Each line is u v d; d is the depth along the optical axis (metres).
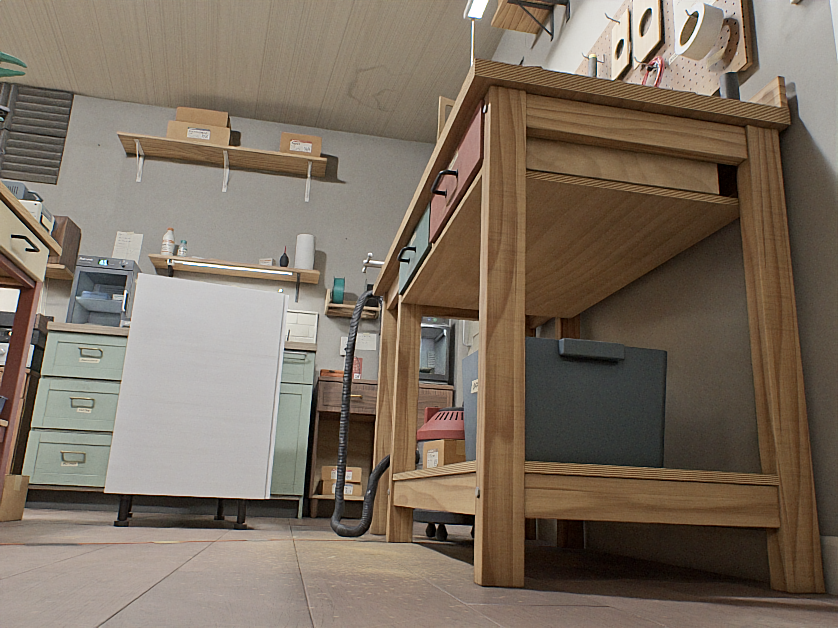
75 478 3.221
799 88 1.319
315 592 0.882
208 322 2.300
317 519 3.405
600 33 2.294
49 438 3.241
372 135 4.583
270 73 3.953
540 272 1.754
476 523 1.066
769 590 1.135
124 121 4.276
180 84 4.100
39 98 4.163
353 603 0.805
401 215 4.482
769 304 1.230
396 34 3.573
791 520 1.135
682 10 1.727
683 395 1.614
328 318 4.219
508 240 1.161
